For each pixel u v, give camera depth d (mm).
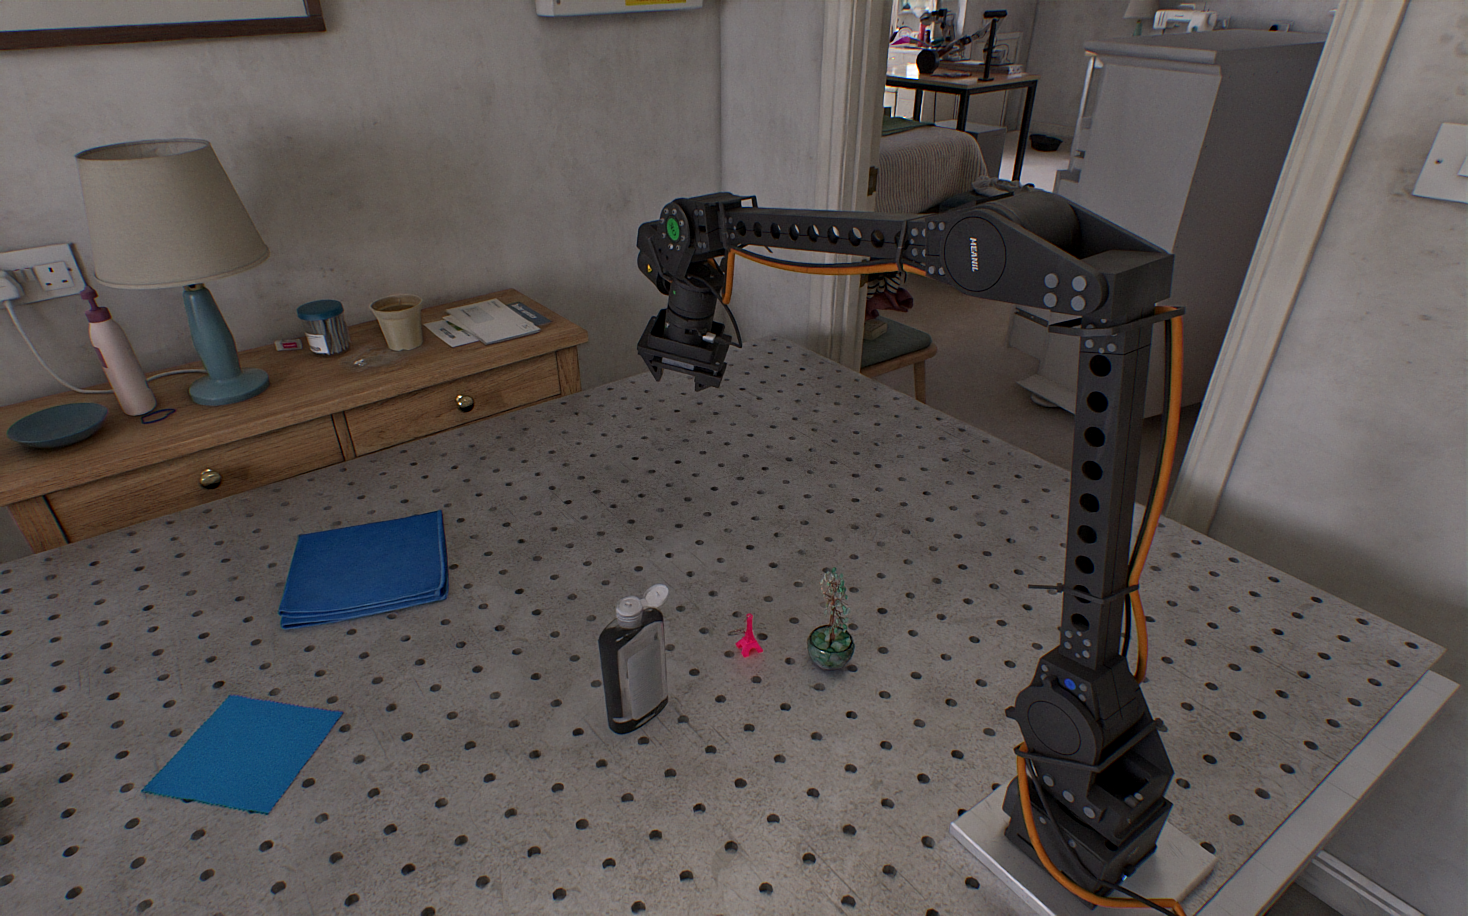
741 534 1199
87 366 1461
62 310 1406
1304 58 2271
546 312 1724
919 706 919
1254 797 813
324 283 1637
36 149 1300
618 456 1394
